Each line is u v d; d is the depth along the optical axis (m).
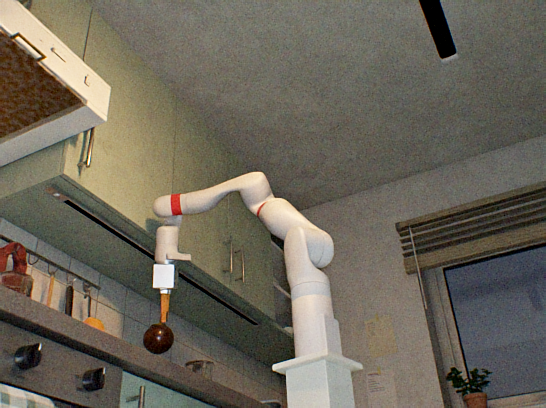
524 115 3.071
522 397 2.855
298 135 3.118
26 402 0.886
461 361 3.065
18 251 1.750
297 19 2.481
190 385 1.383
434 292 3.292
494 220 3.148
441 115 3.040
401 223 3.297
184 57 2.627
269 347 2.906
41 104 1.594
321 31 2.541
